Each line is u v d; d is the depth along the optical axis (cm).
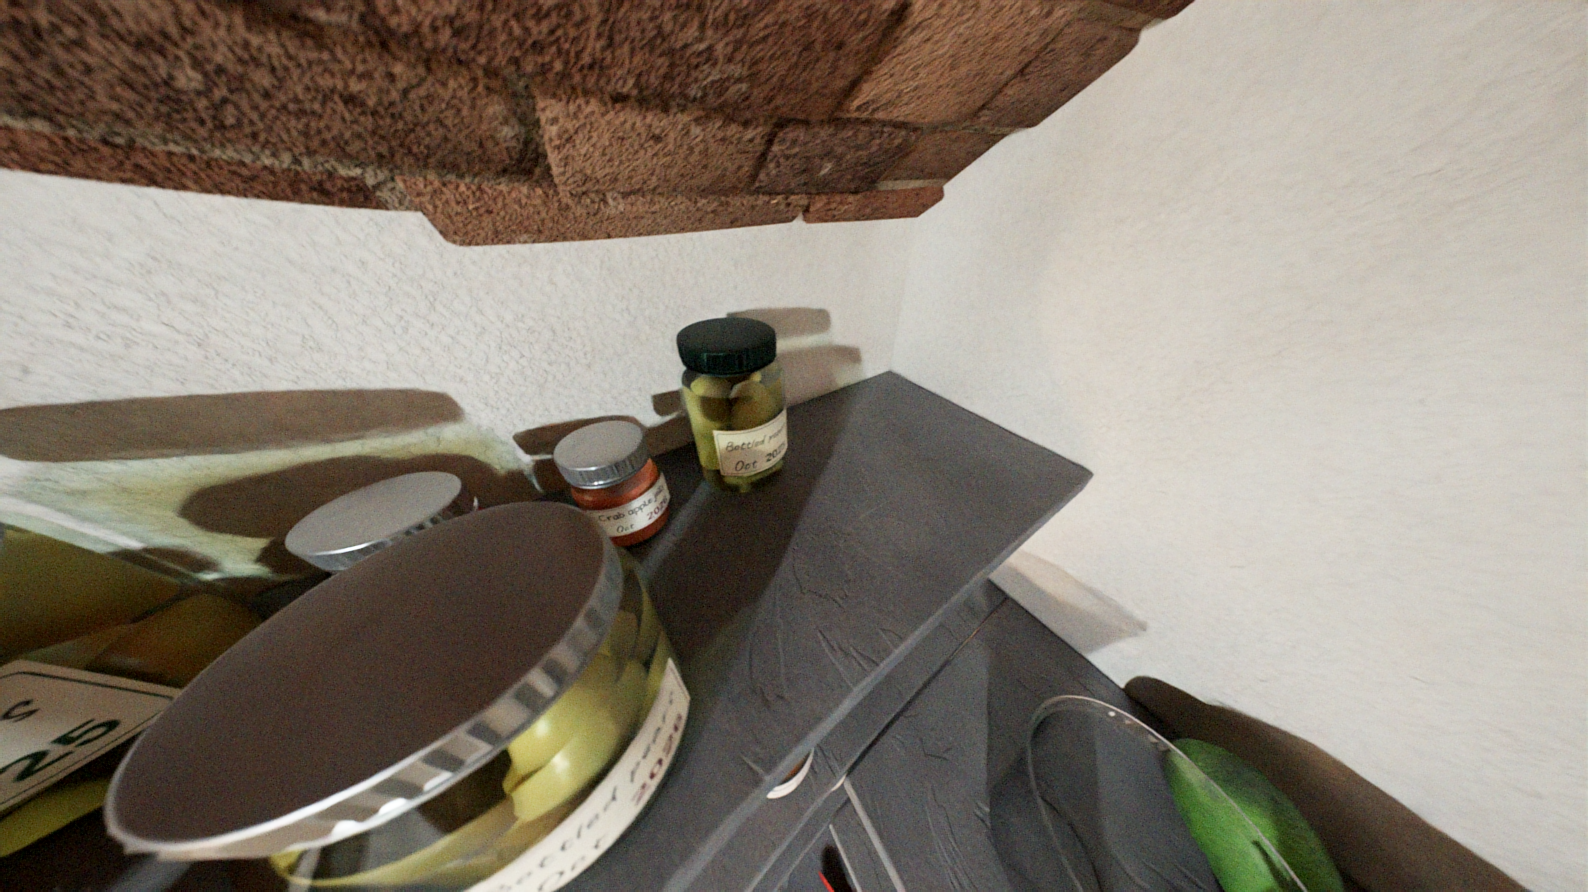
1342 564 26.2
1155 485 31.5
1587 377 19.9
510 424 27.0
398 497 19.9
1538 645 23.3
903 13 16.6
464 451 26.4
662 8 12.7
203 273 18.3
